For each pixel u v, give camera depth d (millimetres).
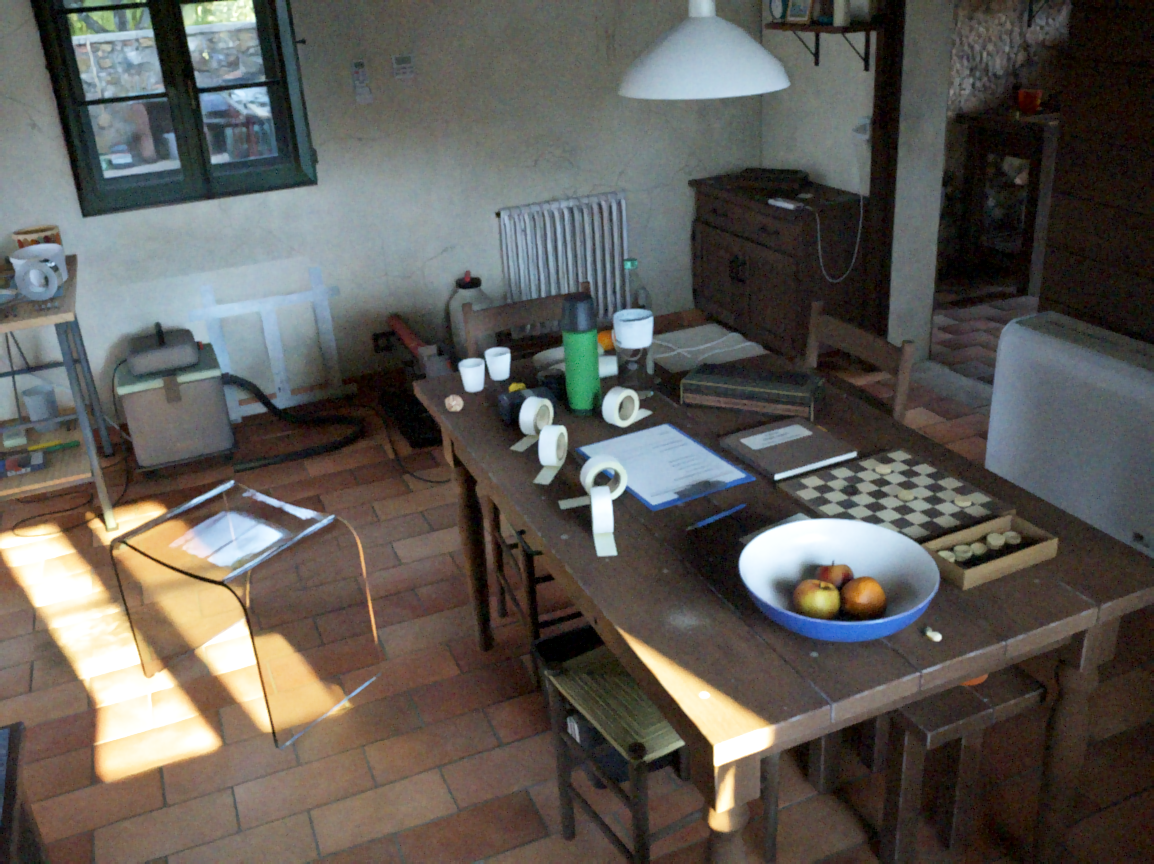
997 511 1845
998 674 1939
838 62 4377
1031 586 1649
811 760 2304
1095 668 1779
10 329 3217
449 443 2588
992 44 5380
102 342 4191
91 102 3902
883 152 4147
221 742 2588
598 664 2070
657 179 4897
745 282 4663
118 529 3638
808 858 2144
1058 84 5641
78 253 4043
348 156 4314
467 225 4617
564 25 4474
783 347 4494
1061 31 5527
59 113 3903
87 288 4100
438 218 4556
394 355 4695
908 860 2086
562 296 2761
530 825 2277
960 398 4206
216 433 4007
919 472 1997
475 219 4622
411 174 4442
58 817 2382
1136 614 2823
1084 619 1583
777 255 4384
